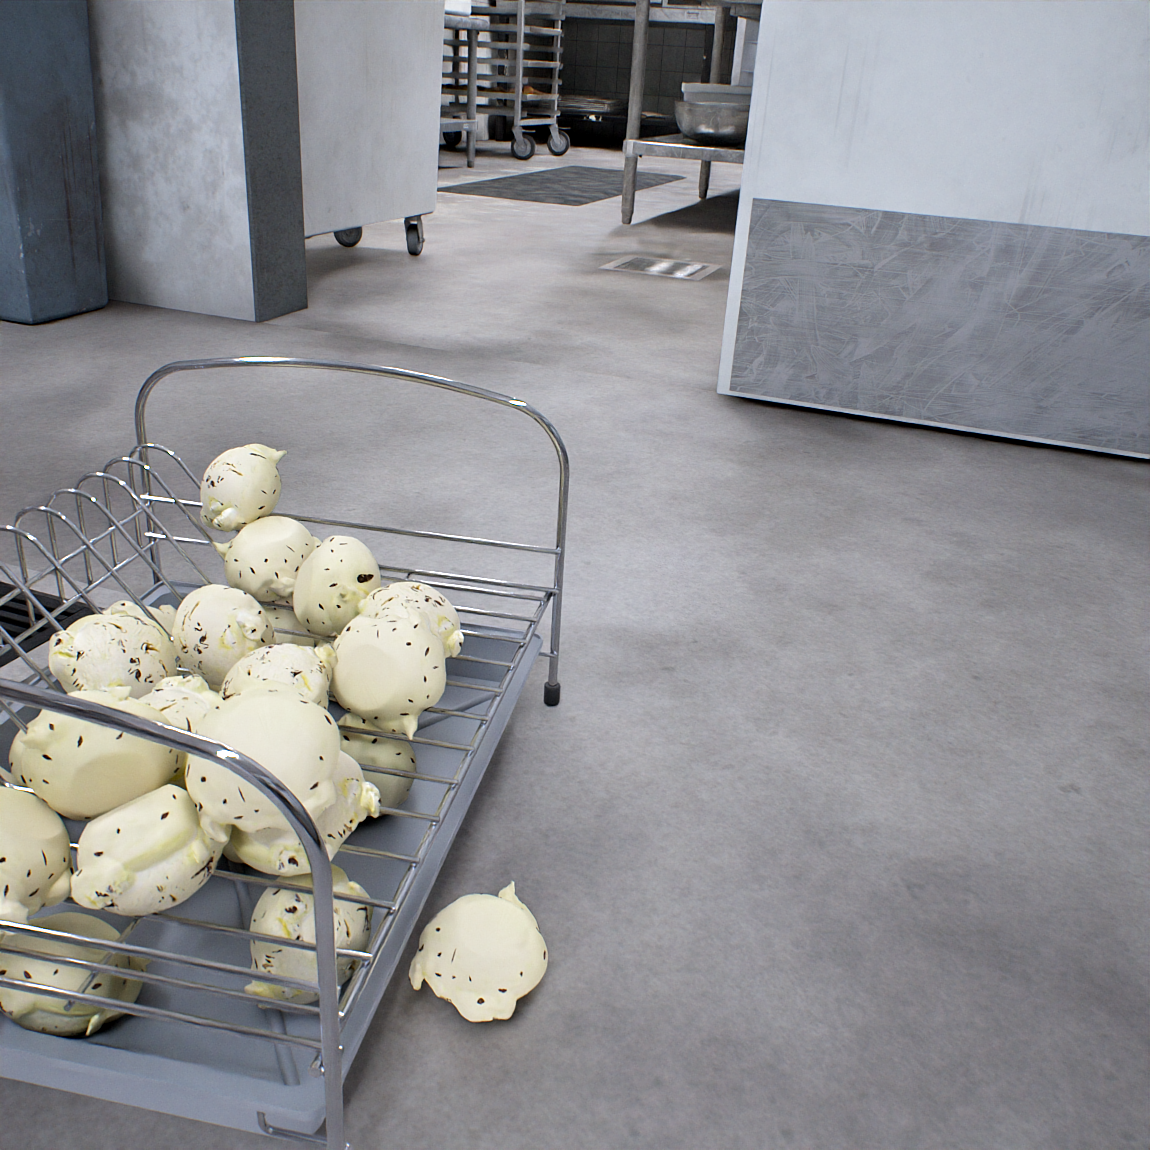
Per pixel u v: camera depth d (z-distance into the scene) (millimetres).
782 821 736
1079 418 1495
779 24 1440
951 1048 570
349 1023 489
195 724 544
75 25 1769
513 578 1057
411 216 2646
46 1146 491
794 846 713
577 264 2738
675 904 657
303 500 1207
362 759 639
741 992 597
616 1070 546
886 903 668
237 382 1612
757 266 1569
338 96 2191
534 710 844
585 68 7278
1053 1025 588
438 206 3629
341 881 539
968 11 1360
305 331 1926
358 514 1180
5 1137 493
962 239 1460
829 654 954
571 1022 571
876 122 1444
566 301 2303
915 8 1378
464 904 573
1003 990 609
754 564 1120
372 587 712
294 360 776
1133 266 1402
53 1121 502
